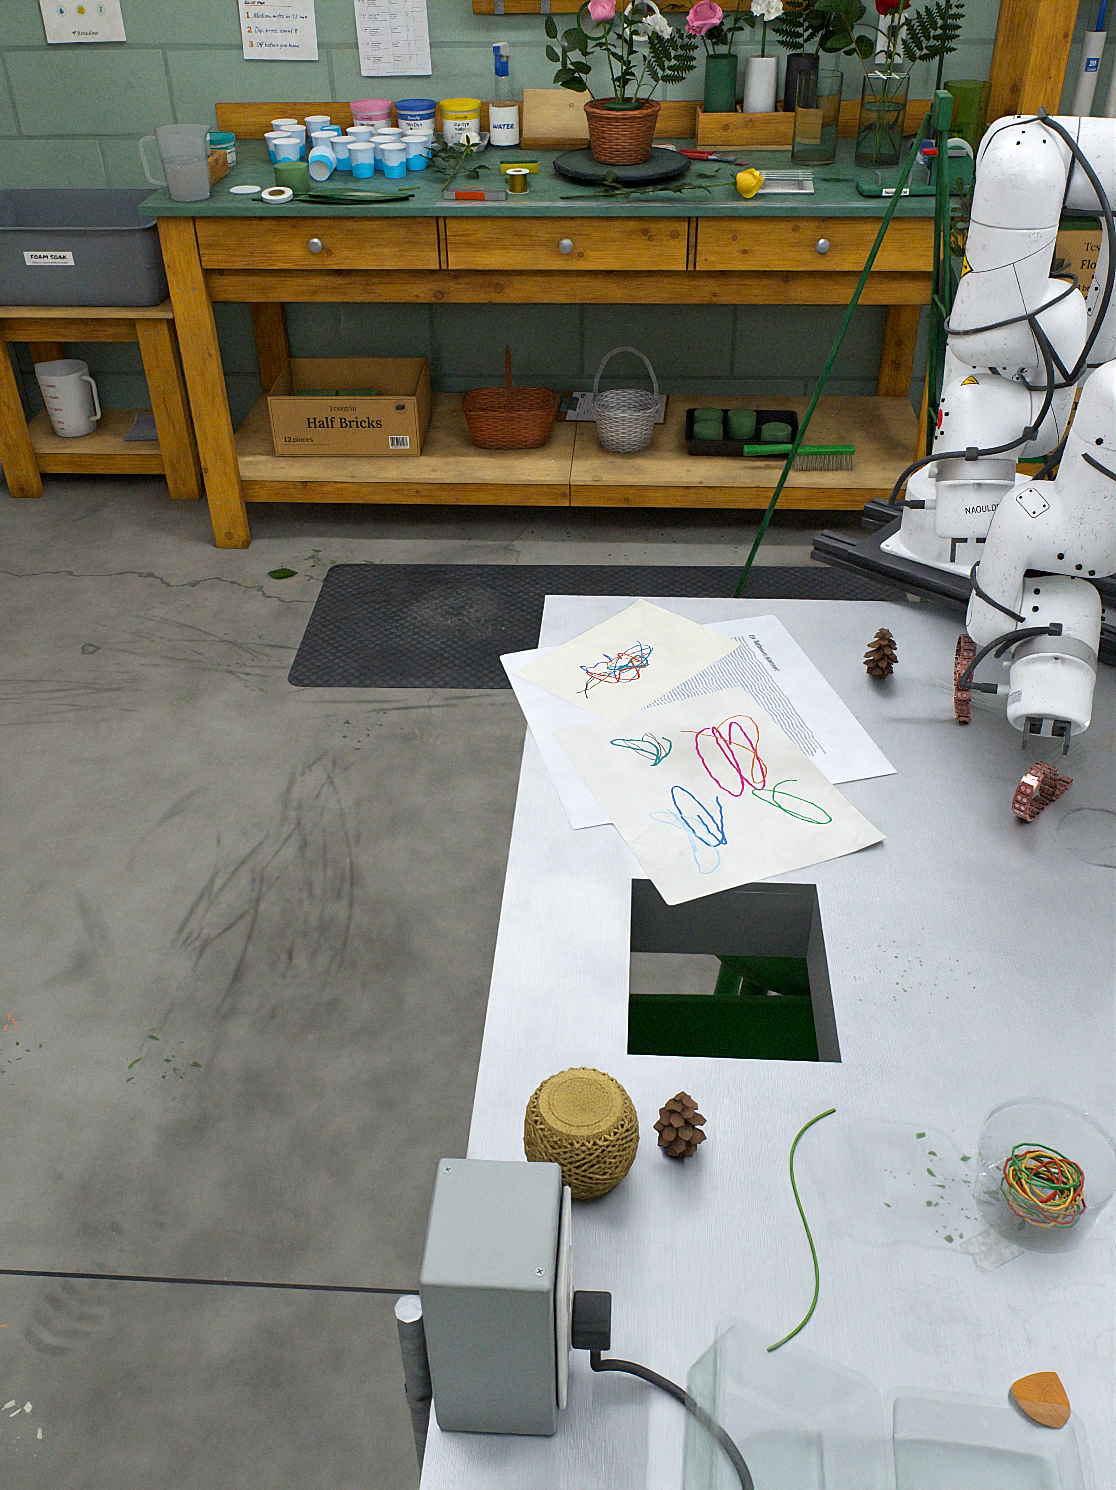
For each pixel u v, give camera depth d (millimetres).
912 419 3790
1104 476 1173
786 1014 1398
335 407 3557
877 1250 864
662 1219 885
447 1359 726
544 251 3117
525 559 3563
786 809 1234
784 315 3887
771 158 3390
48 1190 1971
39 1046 2198
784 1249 865
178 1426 1683
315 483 3552
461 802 2712
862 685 1405
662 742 1323
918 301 3171
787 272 3151
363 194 3125
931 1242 868
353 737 2904
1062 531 1210
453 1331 709
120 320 3630
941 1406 780
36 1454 1657
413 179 3266
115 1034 2218
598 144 3196
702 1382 794
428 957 2353
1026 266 1222
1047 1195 895
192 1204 1948
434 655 3157
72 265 3511
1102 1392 786
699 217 3051
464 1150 2018
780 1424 773
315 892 2497
